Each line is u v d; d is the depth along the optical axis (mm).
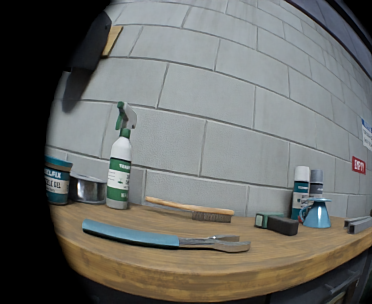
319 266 237
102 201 375
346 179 961
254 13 823
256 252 263
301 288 278
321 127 894
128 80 563
